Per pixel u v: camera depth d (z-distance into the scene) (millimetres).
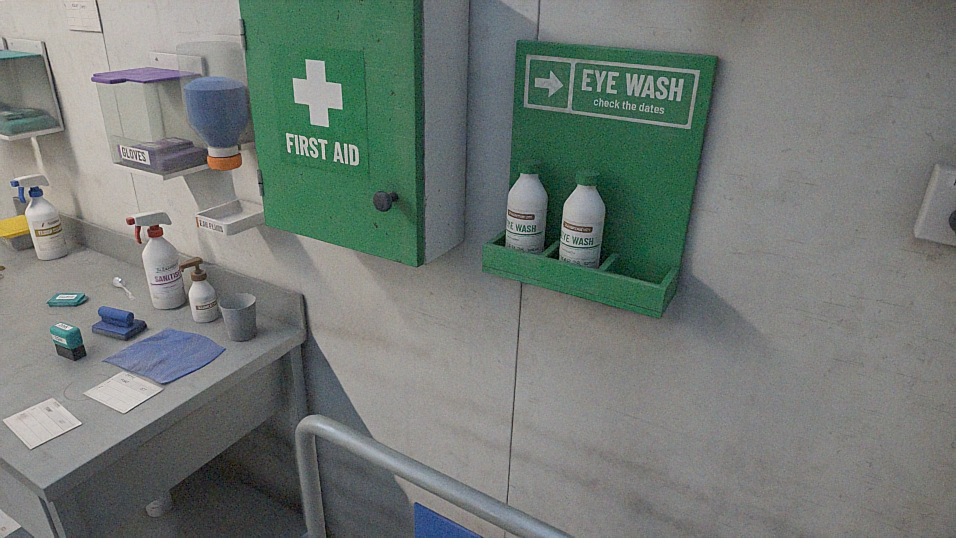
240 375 1316
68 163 1762
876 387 873
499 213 1087
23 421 1127
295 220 1134
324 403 1553
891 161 766
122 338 1390
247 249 1483
